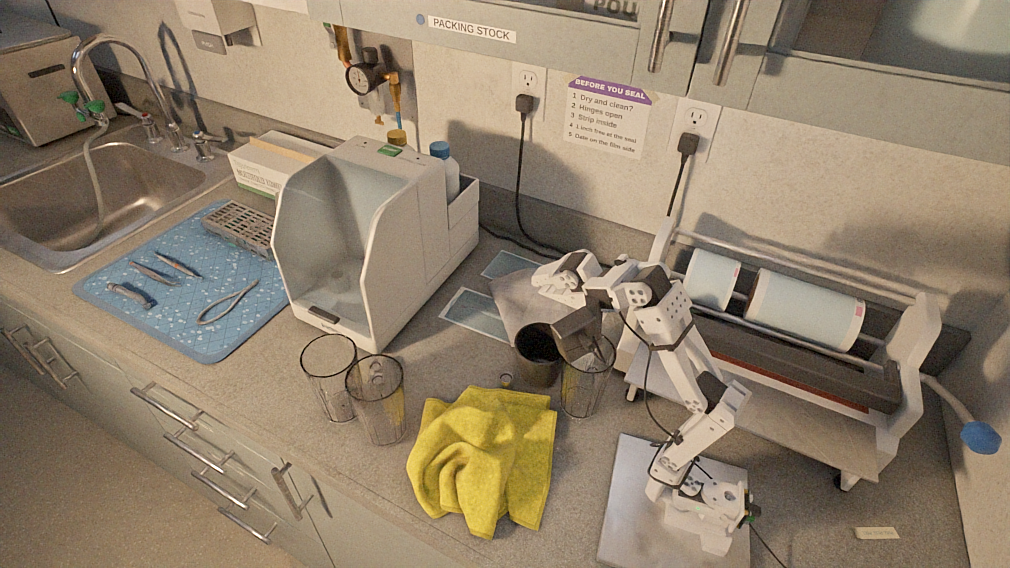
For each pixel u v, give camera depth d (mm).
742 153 850
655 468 640
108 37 1178
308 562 1335
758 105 479
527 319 949
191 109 1470
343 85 1174
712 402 541
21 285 1009
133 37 1436
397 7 598
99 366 1162
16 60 1295
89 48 1153
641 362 809
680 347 533
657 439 792
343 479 733
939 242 788
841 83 439
